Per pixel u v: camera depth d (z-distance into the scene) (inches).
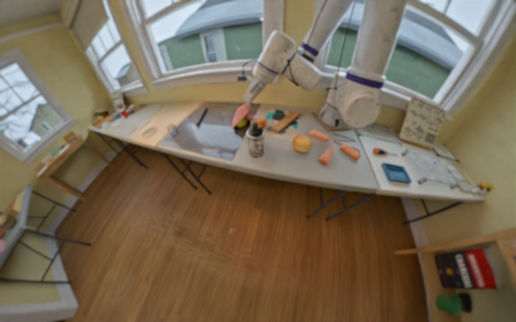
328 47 20.65
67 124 28.96
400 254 22.12
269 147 21.24
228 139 22.98
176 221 36.53
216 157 20.00
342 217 35.80
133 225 32.99
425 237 19.85
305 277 24.69
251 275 26.10
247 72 28.08
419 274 15.25
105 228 29.34
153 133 26.58
